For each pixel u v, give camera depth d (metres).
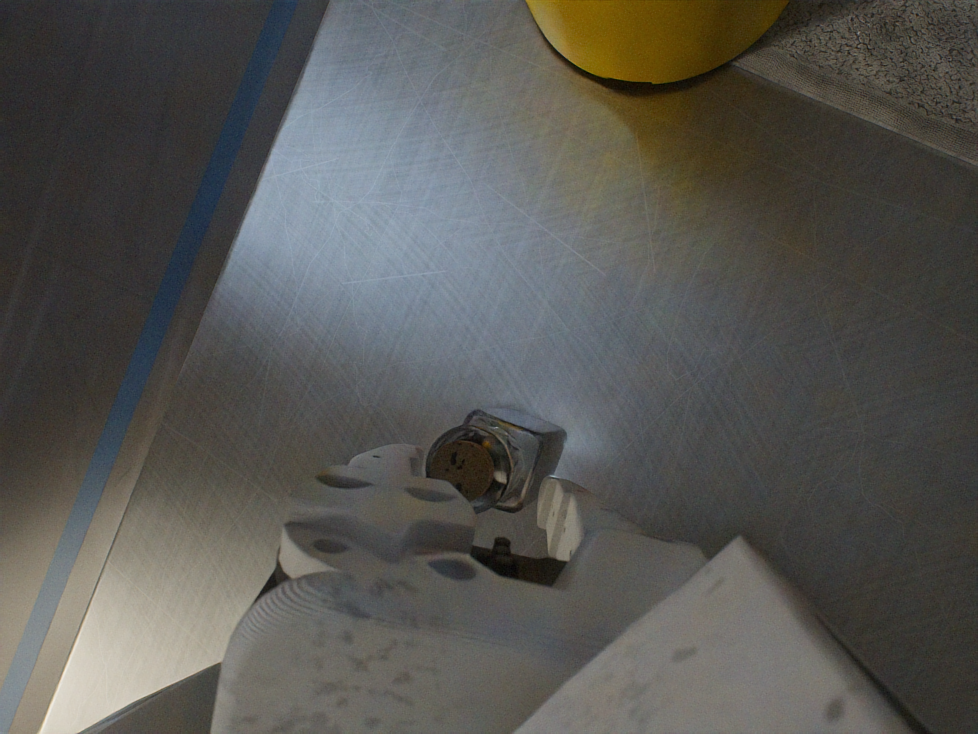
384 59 0.207
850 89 0.172
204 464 0.214
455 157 0.199
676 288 0.182
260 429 0.210
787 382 0.174
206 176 1.279
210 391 0.215
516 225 0.194
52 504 1.325
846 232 0.172
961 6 0.167
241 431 0.212
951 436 0.164
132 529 0.220
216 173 1.274
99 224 1.335
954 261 0.166
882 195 0.171
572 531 0.129
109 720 0.184
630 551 0.075
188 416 0.217
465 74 0.200
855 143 0.173
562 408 0.187
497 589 0.060
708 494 0.177
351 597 0.055
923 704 0.162
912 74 0.168
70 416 1.326
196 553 0.213
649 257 0.184
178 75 1.309
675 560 0.075
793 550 0.171
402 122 0.204
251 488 0.210
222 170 1.271
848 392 0.170
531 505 0.188
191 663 0.212
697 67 0.175
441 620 0.055
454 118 0.200
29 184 1.384
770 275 0.176
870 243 0.171
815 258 0.174
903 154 0.170
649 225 0.184
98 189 1.340
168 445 0.218
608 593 0.064
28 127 1.393
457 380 0.195
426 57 0.204
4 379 1.372
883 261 0.170
